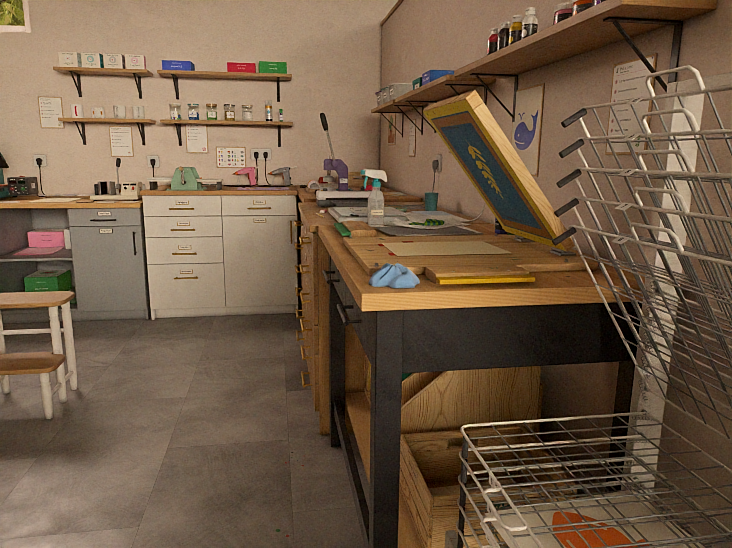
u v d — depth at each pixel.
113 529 1.667
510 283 1.137
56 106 4.014
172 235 3.662
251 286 3.814
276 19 4.134
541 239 1.411
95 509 1.760
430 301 1.068
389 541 1.197
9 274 3.762
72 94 4.018
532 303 1.103
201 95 4.158
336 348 2.066
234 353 3.150
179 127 4.175
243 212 3.705
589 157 1.502
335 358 2.073
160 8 3.996
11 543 1.604
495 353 1.165
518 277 1.113
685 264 0.819
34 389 2.648
